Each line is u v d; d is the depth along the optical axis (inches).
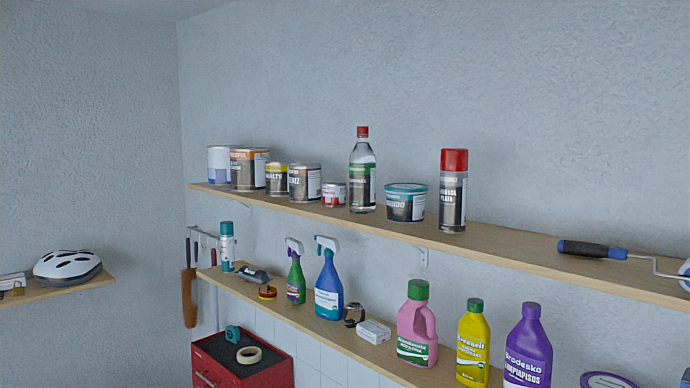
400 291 55.10
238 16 74.83
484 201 45.73
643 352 36.74
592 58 37.30
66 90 79.42
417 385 43.35
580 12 37.61
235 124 78.89
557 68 39.37
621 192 36.75
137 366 93.33
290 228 70.20
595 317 39.15
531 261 33.55
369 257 58.36
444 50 47.33
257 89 72.94
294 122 66.84
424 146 50.39
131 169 88.49
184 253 98.01
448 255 49.53
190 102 90.45
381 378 58.72
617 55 35.98
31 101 76.02
